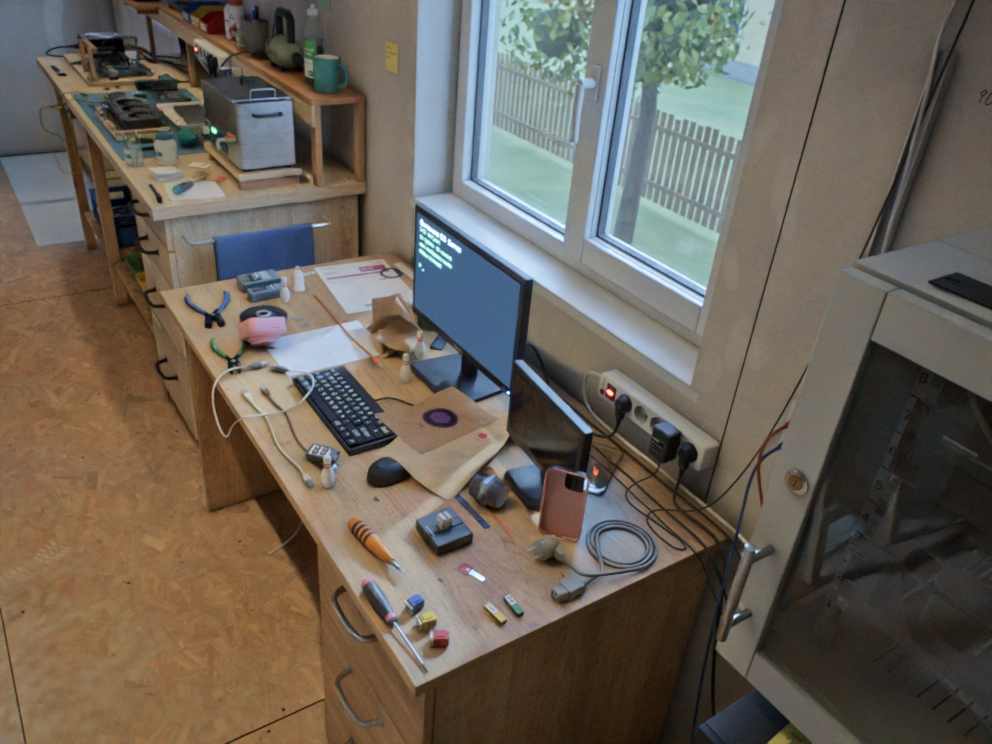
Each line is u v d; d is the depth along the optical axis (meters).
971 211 1.037
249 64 2.673
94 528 2.420
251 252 2.375
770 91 1.243
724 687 1.662
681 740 1.831
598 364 1.762
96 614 2.153
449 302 1.805
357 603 1.302
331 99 2.340
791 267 1.286
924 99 1.020
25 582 2.226
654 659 1.613
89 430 2.817
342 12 2.399
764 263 1.328
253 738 1.886
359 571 1.343
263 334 1.871
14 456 2.669
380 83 2.303
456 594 1.317
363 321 2.074
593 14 1.700
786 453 0.803
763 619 0.884
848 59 1.126
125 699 1.946
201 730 1.893
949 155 1.043
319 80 2.359
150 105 3.068
